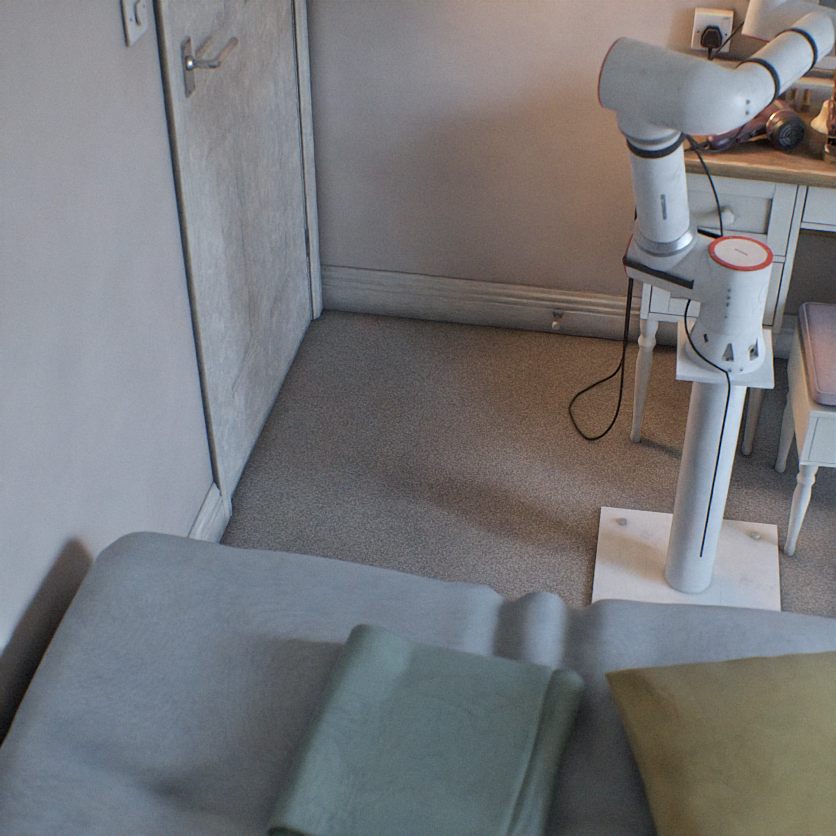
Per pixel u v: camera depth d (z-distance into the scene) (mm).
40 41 1813
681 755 1624
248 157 2858
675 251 2351
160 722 1802
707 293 2371
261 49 2849
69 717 1800
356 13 3106
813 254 3332
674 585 2825
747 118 2043
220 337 2816
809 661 1748
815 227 2784
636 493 3087
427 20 3093
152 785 1750
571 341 3552
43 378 1968
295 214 3301
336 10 3108
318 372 3413
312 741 1719
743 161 2727
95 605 1946
